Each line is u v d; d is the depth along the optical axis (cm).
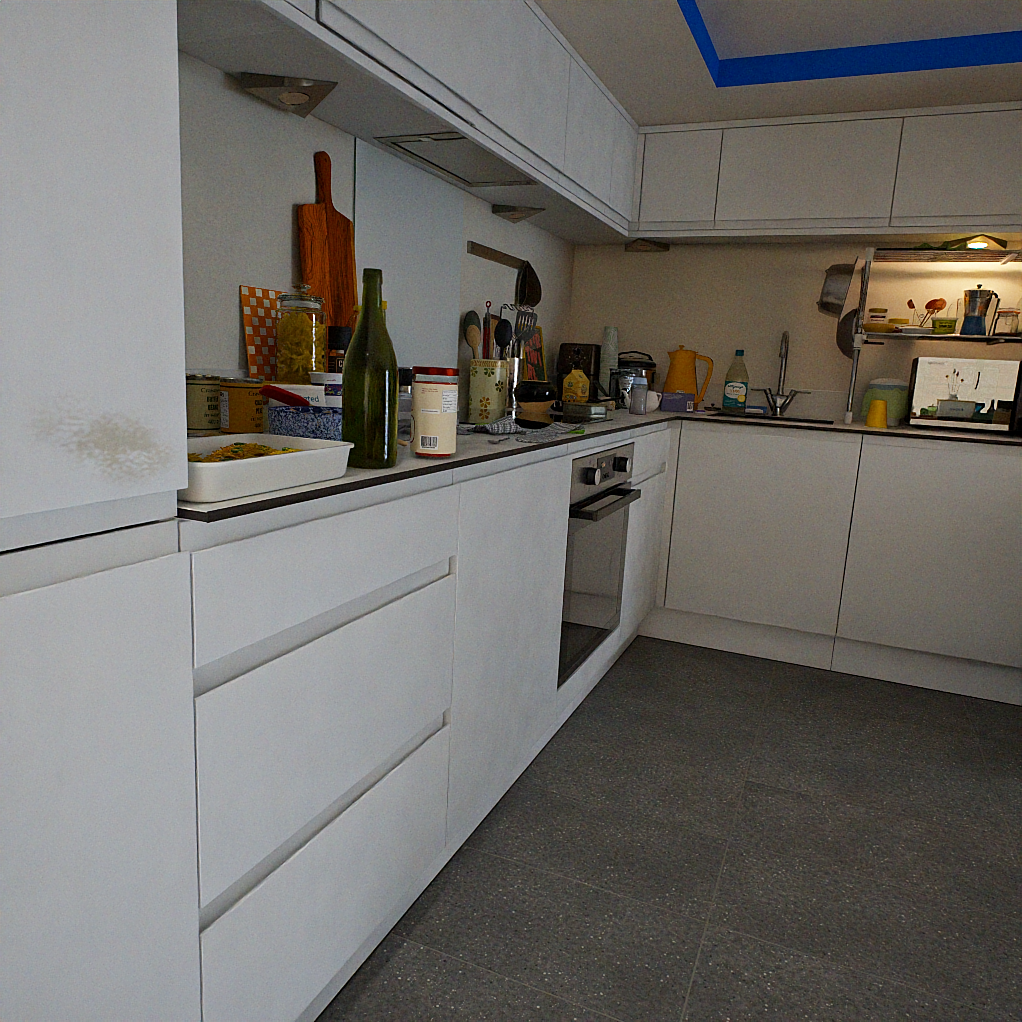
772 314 333.1
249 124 167.8
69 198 62.7
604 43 231.6
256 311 174.8
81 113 62.8
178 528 79.8
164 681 78.1
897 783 210.9
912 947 149.8
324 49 144.6
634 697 257.1
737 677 278.8
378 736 118.6
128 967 78.2
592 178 265.1
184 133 152.5
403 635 122.0
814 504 275.8
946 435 259.4
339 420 120.2
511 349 279.6
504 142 203.5
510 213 281.3
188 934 85.6
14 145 58.3
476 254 269.3
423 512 123.2
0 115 57.1
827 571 277.4
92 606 69.3
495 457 141.4
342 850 113.0
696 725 239.1
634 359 336.2
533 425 202.9
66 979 71.5
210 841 87.1
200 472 80.3
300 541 95.4
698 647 307.1
